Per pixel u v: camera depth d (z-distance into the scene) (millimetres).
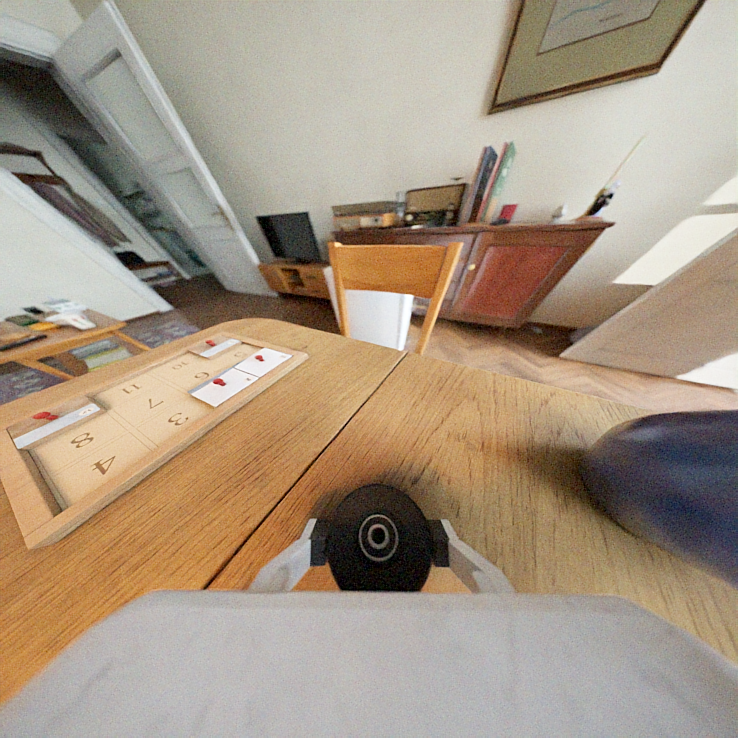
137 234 3013
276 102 1199
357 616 60
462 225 1026
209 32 1088
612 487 103
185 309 2337
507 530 117
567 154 891
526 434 165
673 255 987
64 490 144
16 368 1462
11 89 1959
